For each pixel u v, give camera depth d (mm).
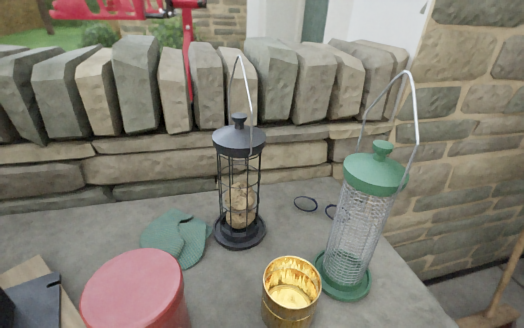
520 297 1272
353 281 430
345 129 675
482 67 692
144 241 482
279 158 681
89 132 541
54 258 447
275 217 564
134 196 630
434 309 405
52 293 367
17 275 396
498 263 1481
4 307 323
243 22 4004
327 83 599
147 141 571
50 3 8813
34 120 490
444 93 713
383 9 722
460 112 772
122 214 546
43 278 386
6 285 382
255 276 440
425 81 674
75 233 496
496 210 1152
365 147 738
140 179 608
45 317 339
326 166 750
